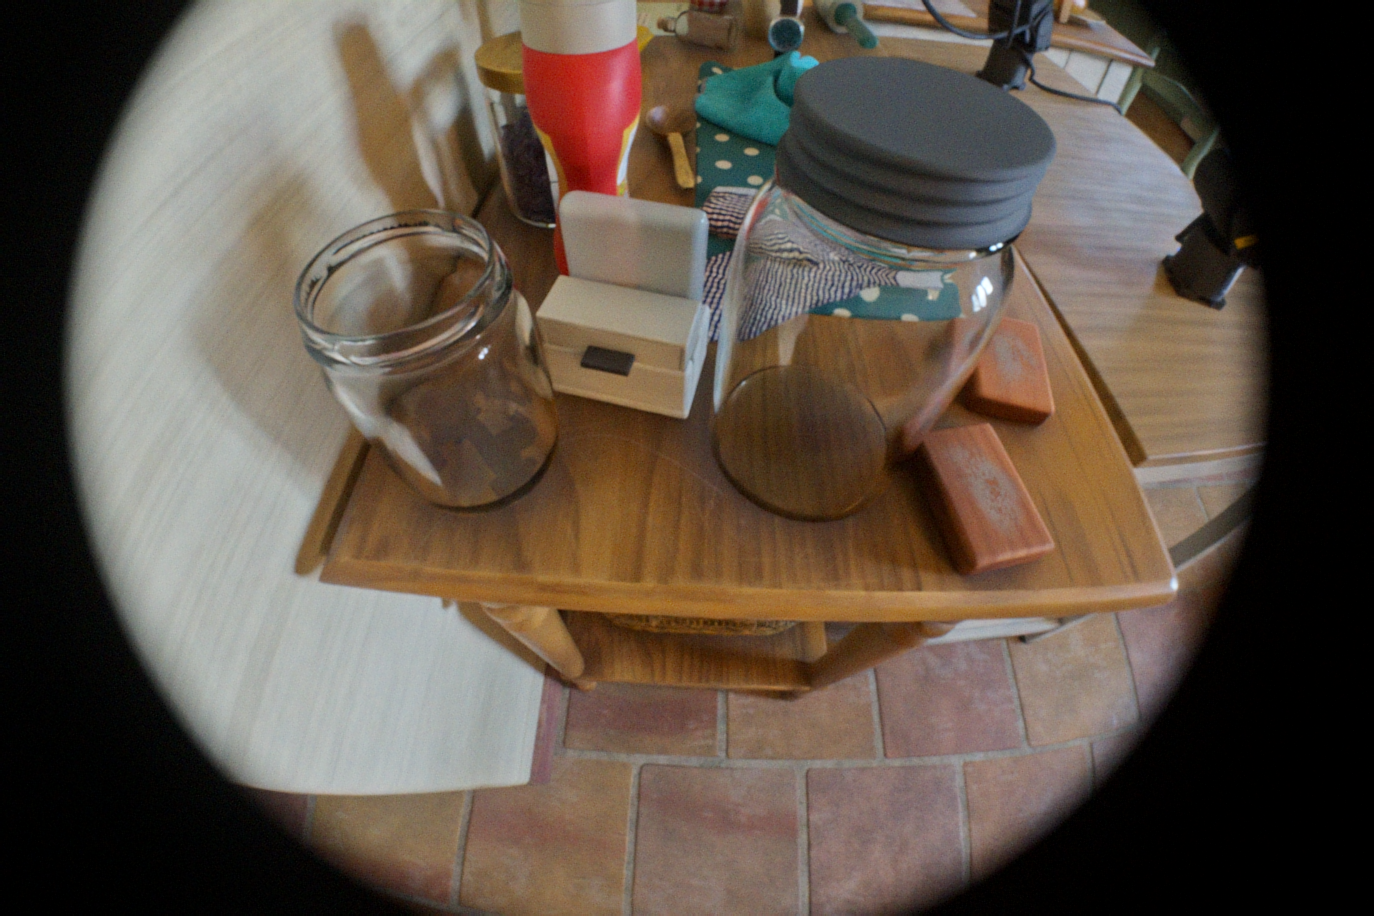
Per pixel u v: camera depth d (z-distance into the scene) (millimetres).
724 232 371
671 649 708
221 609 188
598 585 228
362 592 295
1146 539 235
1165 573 223
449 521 244
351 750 273
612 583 228
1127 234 473
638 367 256
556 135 235
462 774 439
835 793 743
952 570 230
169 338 165
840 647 544
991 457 248
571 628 724
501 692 559
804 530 243
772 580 228
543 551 236
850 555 235
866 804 731
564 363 269
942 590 224
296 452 238
